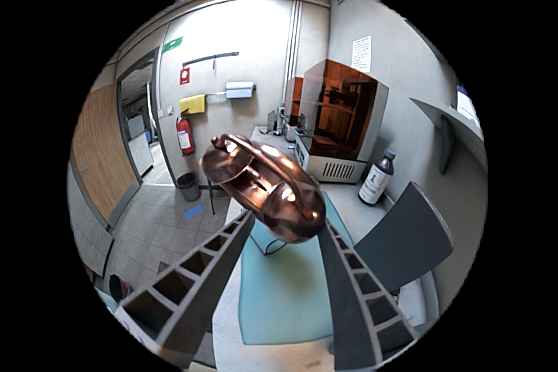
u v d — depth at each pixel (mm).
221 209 1443
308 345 101
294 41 661
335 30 459
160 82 688
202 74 795
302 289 211
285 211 74
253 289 205
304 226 77
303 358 71
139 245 781
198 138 1227
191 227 1178
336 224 358
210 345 294
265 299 190
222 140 72
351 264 54
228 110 1090
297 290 210
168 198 1438
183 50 531
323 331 126
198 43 533
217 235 60
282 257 272
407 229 141
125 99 2220
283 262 262
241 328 130
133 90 1951
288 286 217
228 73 846
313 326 139
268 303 183
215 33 501
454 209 106
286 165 101
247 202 96
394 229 173
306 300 190
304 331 131
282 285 218
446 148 105
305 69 874
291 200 76
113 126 610
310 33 589
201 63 711
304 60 810
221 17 351
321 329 131
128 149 1117
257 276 230
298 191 61
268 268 248
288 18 460
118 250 552
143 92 3141
